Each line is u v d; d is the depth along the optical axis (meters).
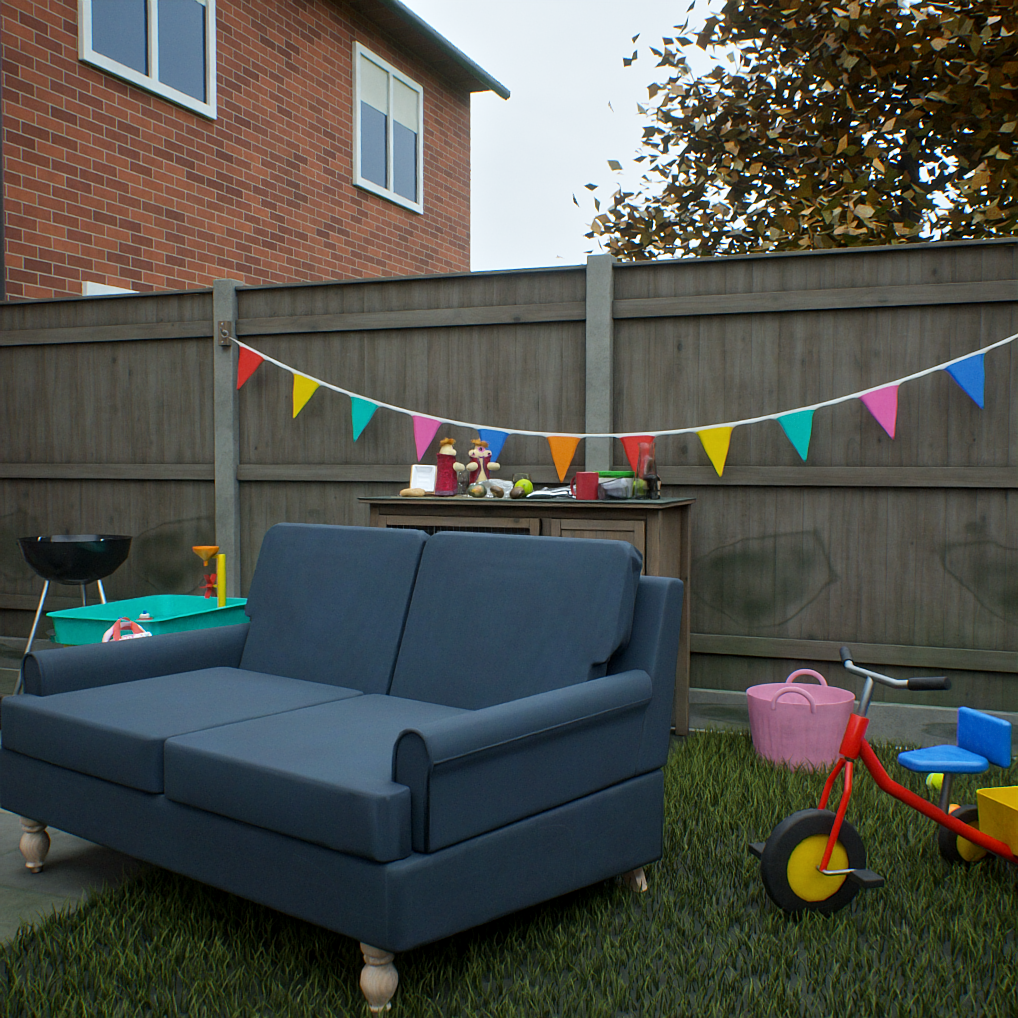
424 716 2.625
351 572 3.226
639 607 2.788
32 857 2.893
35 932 2.546
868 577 4.251
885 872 2.930
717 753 3.903
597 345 4.539
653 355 4.510
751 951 2.430
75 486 5.583
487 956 2.428
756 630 4.411
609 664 2.796
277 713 2.748
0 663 5.777
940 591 4.163
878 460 4.221
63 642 4.252
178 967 2.372
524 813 2.340
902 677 4.224
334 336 5.025
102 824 2.631
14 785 2.871
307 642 3.239
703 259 4.396
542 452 4.696
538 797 2.375
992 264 4.051
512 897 2.317
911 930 2.568
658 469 4.500
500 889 2.286
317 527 3.390
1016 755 3.950
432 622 2.995
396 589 3.115
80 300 5.518
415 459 4.908
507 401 4.743
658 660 2.733
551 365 4.666
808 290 4.284
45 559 4.818
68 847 3.103
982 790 2.864
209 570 5.319
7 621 5.777
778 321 4.330
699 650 4.472
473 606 2.922
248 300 5.177
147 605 4.793
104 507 5.524
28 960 2.404
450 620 2.955
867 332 4.214
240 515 5.243
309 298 5.062
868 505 4.240
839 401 4.160
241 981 2.238
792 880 2.597
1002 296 4.024
